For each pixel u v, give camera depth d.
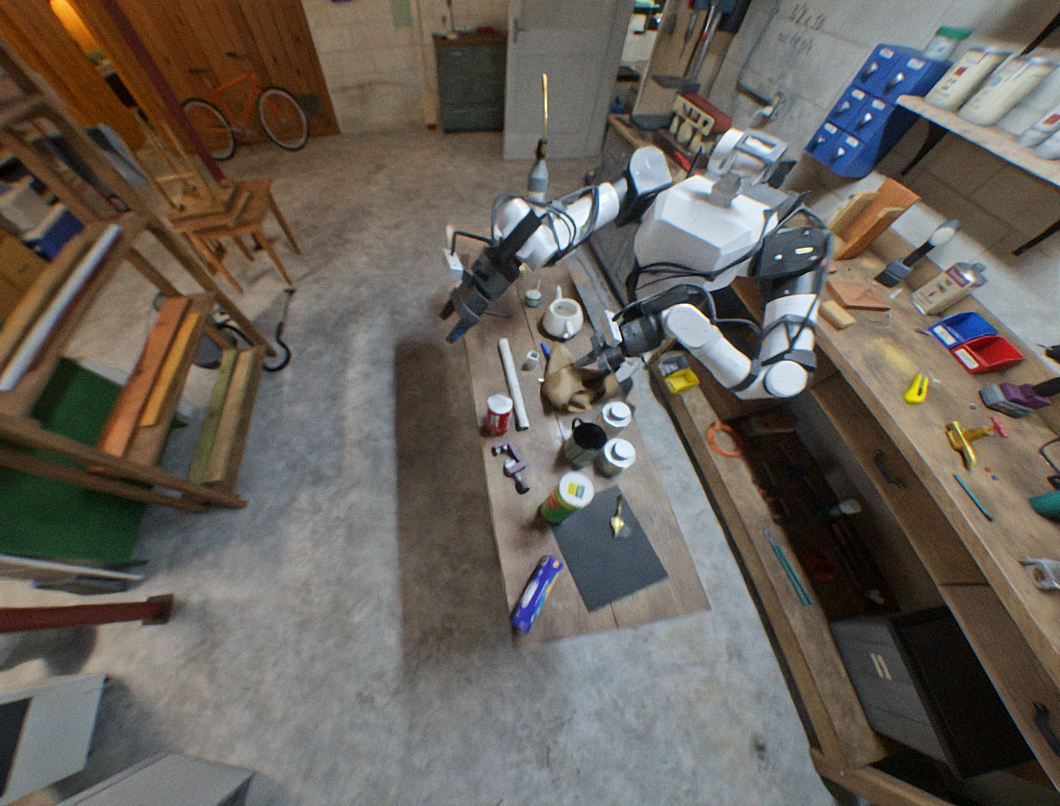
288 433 1.772
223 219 1.829
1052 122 0.629
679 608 0.609
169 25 2.645
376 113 3.628
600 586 0.627
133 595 1.385
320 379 1.944
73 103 3.025
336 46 3.037
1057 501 0.604
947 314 0.934
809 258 0.534
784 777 1.077
